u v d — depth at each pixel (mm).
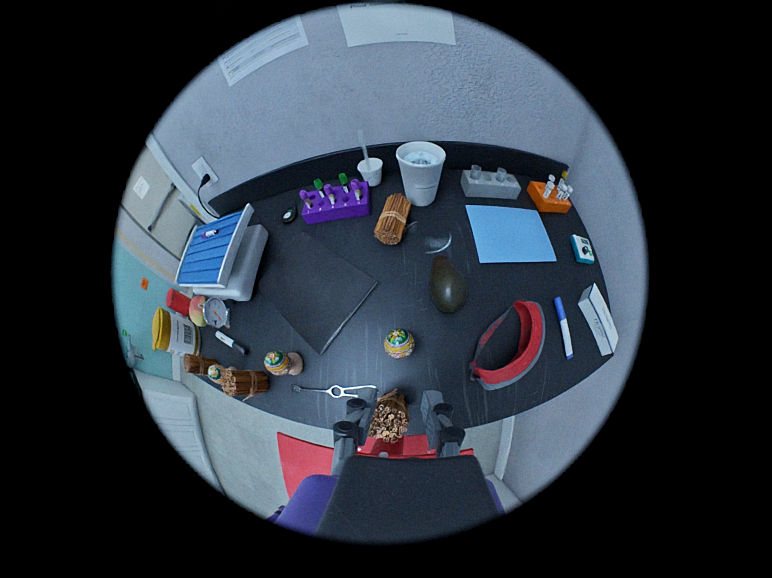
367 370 307
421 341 315
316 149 430
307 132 378
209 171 393
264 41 96
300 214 481
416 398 275
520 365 208
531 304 255
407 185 385
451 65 206
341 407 283
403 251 390
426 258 376
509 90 219
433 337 314
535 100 208
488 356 283
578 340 241
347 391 295
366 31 137
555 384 222
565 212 366
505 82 202
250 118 294
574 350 236
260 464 805
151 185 838
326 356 325
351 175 507
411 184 372
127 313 526
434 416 89
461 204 420
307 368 319
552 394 215
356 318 347
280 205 516
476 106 295
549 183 316
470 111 313
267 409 287
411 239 398
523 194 414
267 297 381
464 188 427
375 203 454
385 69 237
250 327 368
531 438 474
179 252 1623
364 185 431
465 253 368
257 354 340
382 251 396
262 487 652
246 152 387
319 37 137
